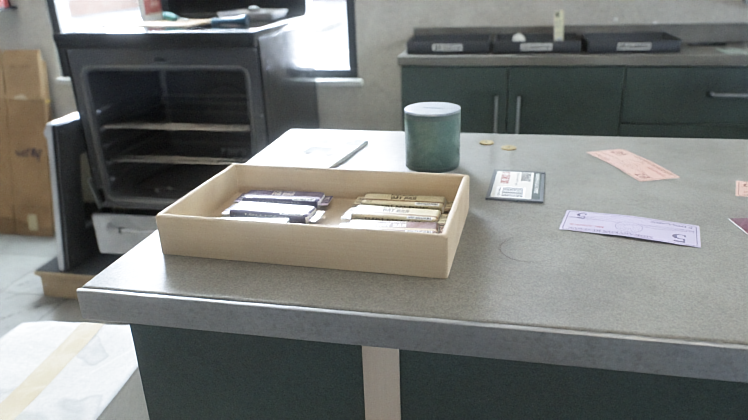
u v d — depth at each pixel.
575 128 2.279
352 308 0.606
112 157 2.433
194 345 0.715
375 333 0.600
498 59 2.240
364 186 0.848
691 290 0.615
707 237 0.727
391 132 1.217
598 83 2.204
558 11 2.321
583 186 0.899
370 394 0.679
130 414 1.015
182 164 2.815
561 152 1.057
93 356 1.071
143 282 0.670
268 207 0.800
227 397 0.734
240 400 0.731
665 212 0.800
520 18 2.497
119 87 2.468
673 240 0.719
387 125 2.780
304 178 0.866
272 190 0.861
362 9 2.615
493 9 2.506
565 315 0.580
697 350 0.536
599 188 0.890
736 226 0.753
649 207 0.818
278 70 2.266
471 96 2.316
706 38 2.368
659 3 2.372
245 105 2.704
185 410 0.756
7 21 2.991
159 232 0.722
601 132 2.264
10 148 3.094
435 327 0.583
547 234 0.750
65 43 2.179
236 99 2.702
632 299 0.603
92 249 2.603
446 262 0.646
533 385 0.638
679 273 0.648
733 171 0.938
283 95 2.327
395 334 0.596
